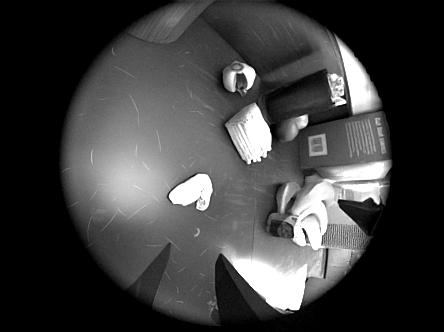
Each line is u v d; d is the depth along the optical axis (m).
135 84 0.145
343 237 0.383
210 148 0.213
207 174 0.204
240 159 0.263
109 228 0.115
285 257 0.360
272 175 0.348
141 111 0.148
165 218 0.154
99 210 0.111
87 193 0.106
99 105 0.119
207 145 0.210
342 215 0.458
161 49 0.171
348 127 0.441
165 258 0.069
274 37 0.256
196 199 0.179
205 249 0.186
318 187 0.294
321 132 0.501
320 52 0.267
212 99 0.229
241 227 0.243
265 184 0.319
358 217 0.250
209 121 0.218
